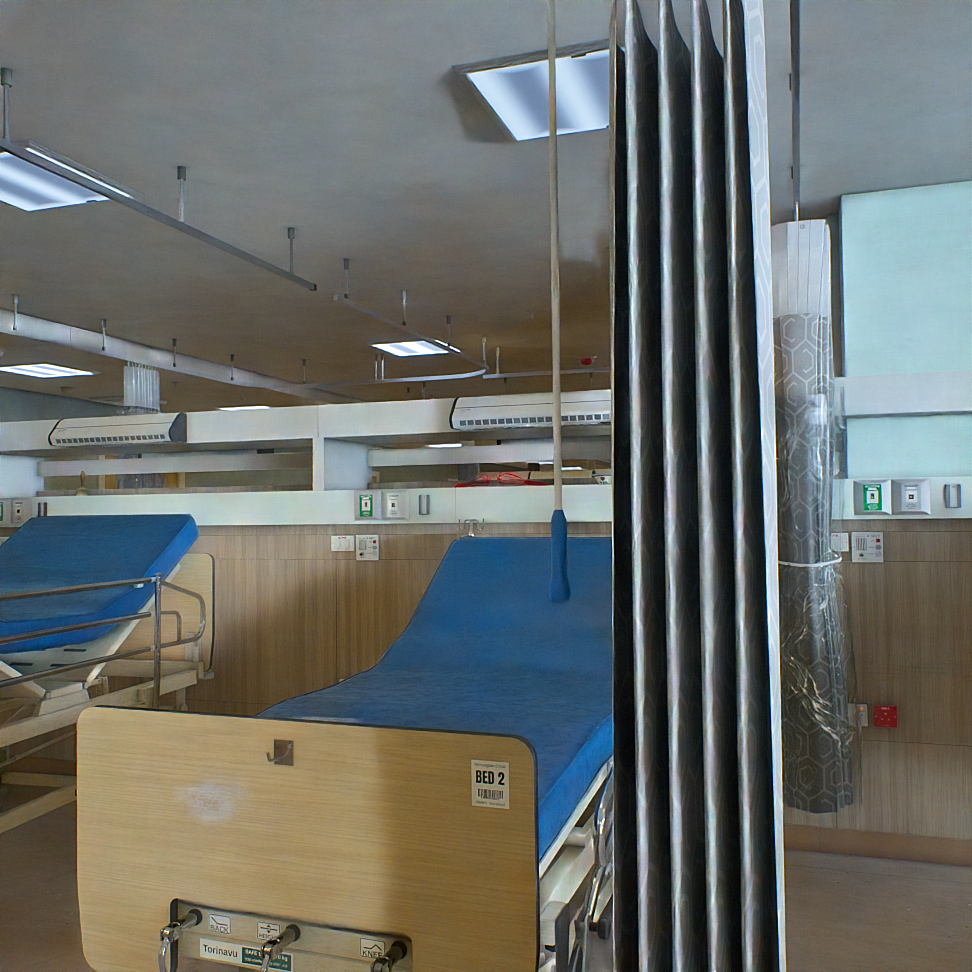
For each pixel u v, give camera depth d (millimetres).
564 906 1789
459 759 1622
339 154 3414
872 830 3698
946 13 2494
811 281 3668
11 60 2687
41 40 2577
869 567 3727
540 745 2072
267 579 4590
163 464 5326
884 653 3701
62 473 5550
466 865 1614
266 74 2790
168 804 1827
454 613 3300
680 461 1266
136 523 4340
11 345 6420
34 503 5007
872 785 3702
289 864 1733
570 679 2755
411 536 4355
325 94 2927
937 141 3361
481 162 3508
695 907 1306
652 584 1296
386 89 2898
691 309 1383
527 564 3465
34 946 3010
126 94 2911
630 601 1385
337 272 5064
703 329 1186
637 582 1198
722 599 1319
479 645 3075
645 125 1329
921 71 2822
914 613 3671
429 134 3244
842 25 2549
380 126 3173
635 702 1195
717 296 1348
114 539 4240
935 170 3648
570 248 4660
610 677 2773
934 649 3645
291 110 3039
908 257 3831
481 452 4722
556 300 1364
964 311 3760
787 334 3313
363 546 4417
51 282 5202
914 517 3643
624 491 1374
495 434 4432
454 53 2677
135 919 1848
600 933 1742
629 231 1210
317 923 1753
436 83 2862
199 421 4691
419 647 3122
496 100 2961
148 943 1836
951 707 3621
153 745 1843
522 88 2880
